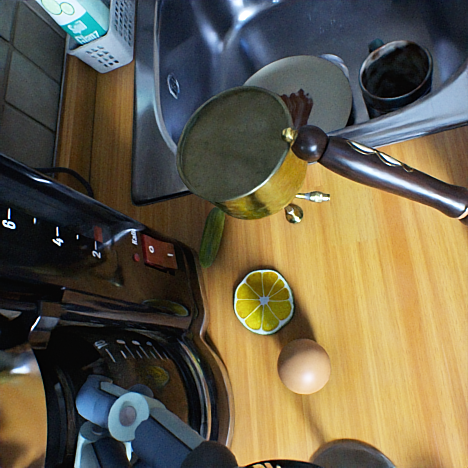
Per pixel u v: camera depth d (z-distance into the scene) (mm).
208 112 290
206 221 412
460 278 324
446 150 357
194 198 450
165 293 334
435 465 295
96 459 125
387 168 240
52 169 454
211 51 678
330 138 241
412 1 580
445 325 318
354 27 611
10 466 171
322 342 352
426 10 560
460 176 346
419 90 442
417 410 310
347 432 324
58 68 540
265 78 634
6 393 180
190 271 387
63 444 222
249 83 637
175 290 351
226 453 115
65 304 237
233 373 375
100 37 521
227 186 263
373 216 365
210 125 285
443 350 314
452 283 325
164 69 541
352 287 355
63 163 496
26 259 215
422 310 328
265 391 359
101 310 263
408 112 377
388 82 528
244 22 692
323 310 359
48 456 222
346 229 372
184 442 117
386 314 338
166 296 333
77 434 231
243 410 362
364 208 371
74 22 496
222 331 391
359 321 345
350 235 369
